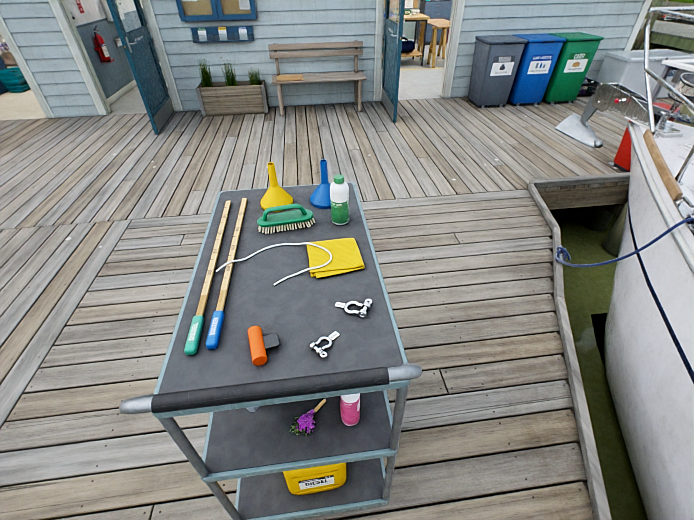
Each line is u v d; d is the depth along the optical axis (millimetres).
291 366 781
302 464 960
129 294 2301
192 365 787
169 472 1483
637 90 5326
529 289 2291
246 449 989
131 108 5404
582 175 3511
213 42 4792
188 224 2937
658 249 1808
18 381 1821
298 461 965
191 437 1593
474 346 1954
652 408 1647
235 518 1171
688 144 2192
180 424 1638
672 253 1681
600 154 3890
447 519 1344
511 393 1737
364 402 1092
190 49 4803
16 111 5360
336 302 929
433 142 4214
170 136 4474
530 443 1554
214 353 810
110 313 2175
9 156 4053
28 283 2405
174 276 2430
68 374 1849
